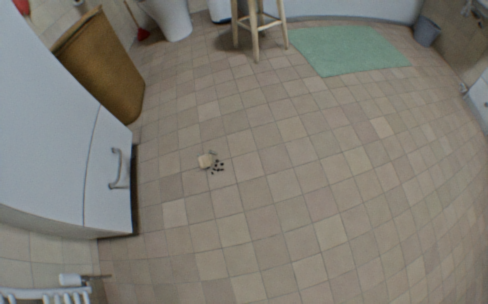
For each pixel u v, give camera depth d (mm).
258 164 632
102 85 545
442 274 335
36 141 209
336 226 514
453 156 509
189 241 554
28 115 185
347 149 610
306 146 635
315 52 836
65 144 300
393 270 412
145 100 857
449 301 260
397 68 755
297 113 697
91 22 397
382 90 699
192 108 776
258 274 489
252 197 589
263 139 668
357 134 627
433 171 511
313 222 532
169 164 678
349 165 585
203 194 614
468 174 453
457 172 476
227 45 953
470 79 586
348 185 559
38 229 263
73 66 399
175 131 738
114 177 478
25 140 177
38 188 199
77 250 453
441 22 613
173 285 495
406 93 678
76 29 321
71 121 327
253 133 683
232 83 806
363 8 861
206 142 694
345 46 846
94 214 351
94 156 405
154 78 926
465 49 511
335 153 610
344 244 487
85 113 386
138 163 703
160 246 555
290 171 607
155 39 1176
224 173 635
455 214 413
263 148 655
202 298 471
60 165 275
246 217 566
